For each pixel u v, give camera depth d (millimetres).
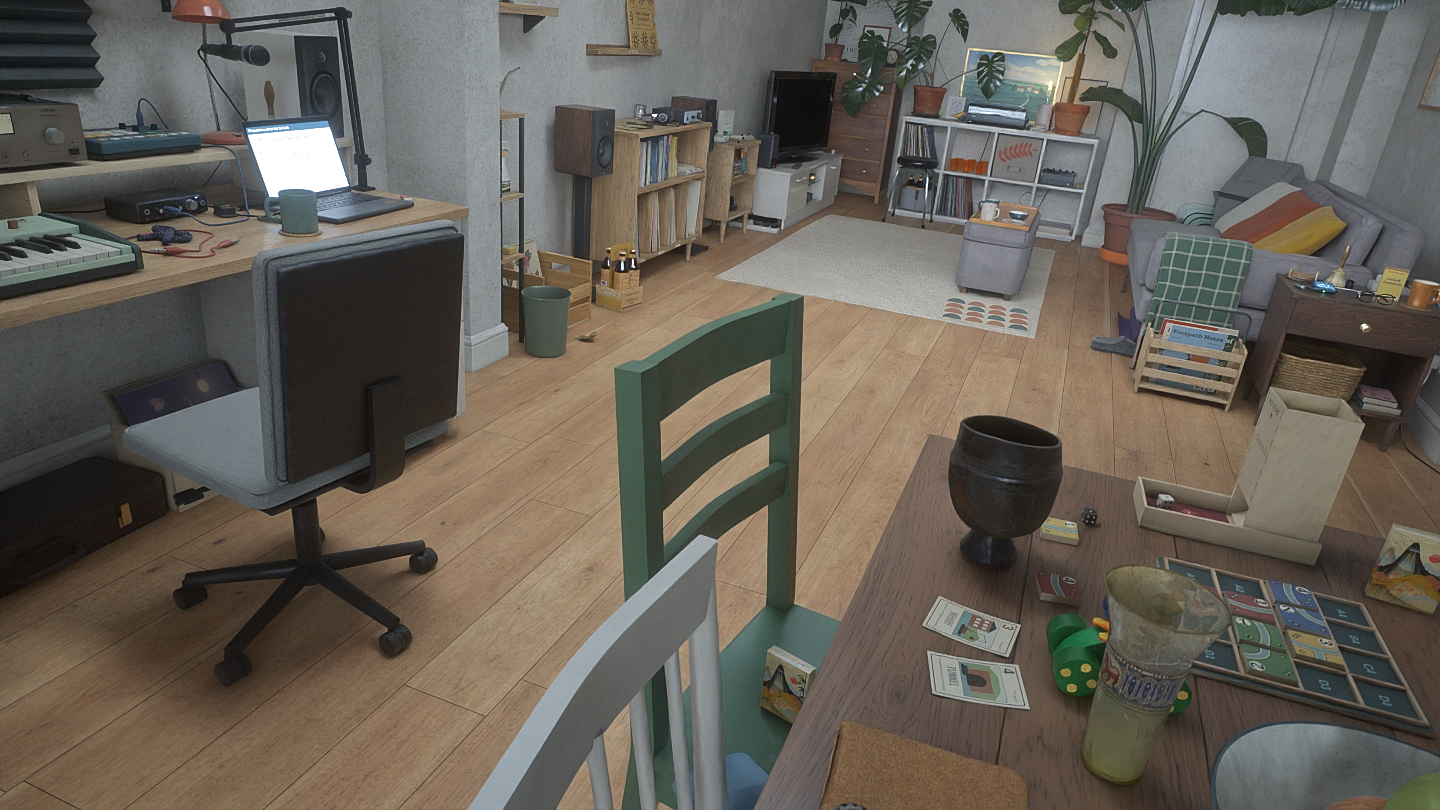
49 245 1683
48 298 1582
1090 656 832
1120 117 6454
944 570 1023
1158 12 6159
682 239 5064
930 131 7186
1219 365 3717
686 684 1901
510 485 2621
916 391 3633
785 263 5400
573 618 2073
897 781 699
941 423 3347
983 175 7016
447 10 2942
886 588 979
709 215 5717
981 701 822
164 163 2115
